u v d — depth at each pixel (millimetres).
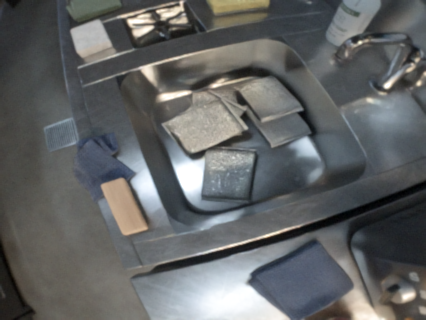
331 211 330
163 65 412
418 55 262
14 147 1309
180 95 519
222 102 442
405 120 355
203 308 308
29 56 1479
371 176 339
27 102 1379
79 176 362
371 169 341
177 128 438
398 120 356
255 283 306
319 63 386
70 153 1277
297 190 460
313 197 337
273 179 470
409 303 201
